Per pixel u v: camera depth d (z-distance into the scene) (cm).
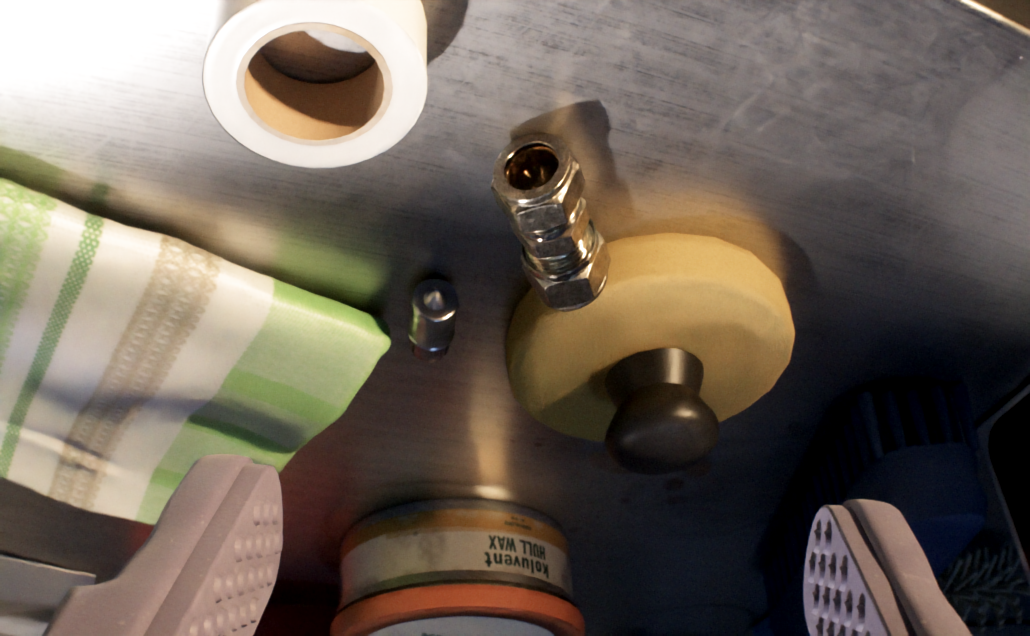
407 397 39.9
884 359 39.9
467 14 25.3
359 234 31.9
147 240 30.1
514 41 26.1
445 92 27.4
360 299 34.6
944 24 26.0
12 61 25.0
